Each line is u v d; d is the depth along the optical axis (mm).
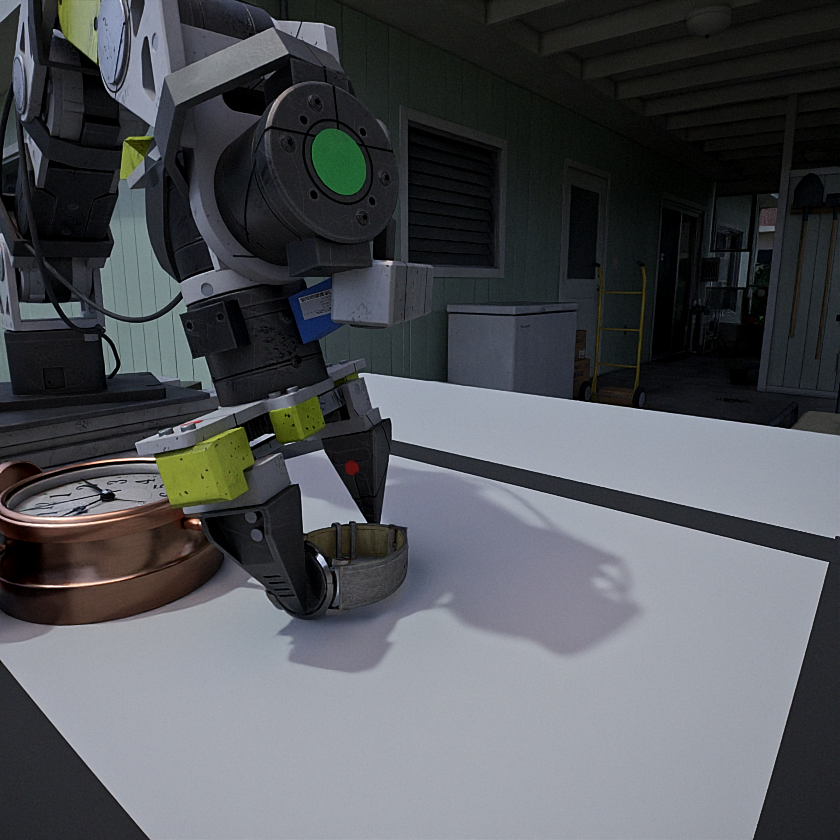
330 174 209
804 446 571
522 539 366
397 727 210
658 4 3459
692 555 343
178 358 3484
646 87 4770
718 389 5703
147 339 3695
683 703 221
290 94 199
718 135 6174
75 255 514
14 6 3114
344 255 217
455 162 4242
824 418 2061
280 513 239
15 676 235
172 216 258
